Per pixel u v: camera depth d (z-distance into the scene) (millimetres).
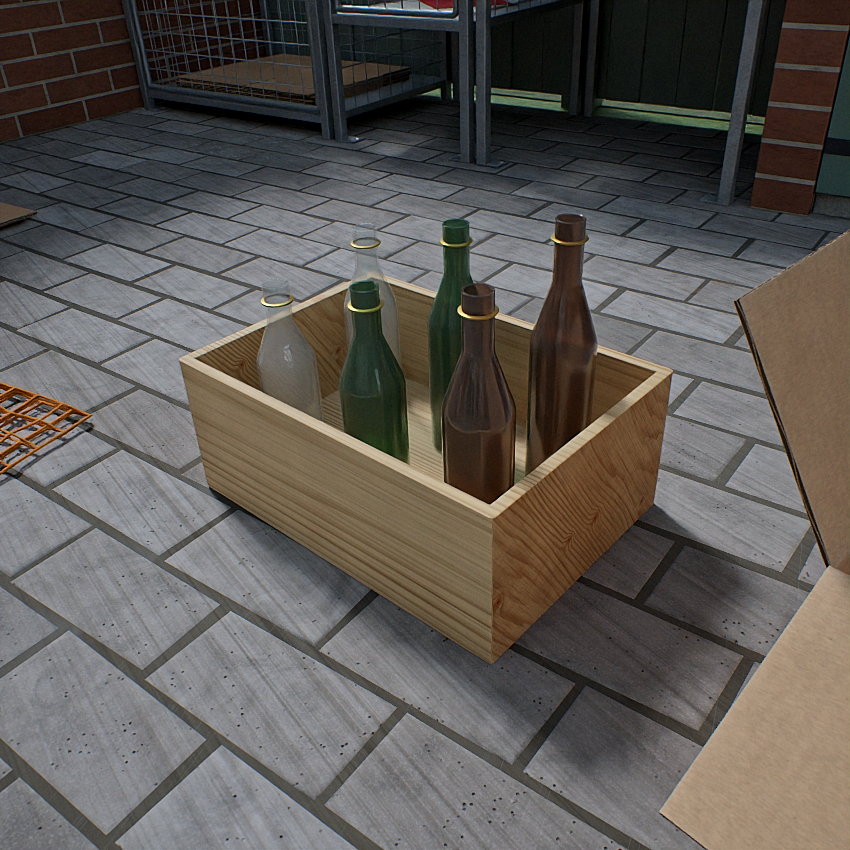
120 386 1112
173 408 1060
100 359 1180
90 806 598
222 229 1617
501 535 623
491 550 622
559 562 725
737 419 991
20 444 987
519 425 930
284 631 734
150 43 2534
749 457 925
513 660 695
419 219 1621
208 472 899
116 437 1007
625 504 799
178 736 646
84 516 882
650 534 823
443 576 680
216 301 1335
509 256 1444
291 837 573
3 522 875
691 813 355
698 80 2094
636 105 2362
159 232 1615
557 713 652
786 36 1436
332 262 1452
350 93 2322
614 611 737
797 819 342
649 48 2133
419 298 950
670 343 1156
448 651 706
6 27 2186
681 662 687
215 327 1253
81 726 656
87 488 922
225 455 853
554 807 584
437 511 645
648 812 578
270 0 2799
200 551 824
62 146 2215
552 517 681
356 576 779
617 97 2238
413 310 965
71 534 855
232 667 700
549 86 2340
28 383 1127
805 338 419
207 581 789
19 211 1706
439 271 1405
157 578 796
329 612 749
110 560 819
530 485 635
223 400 803
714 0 1987
